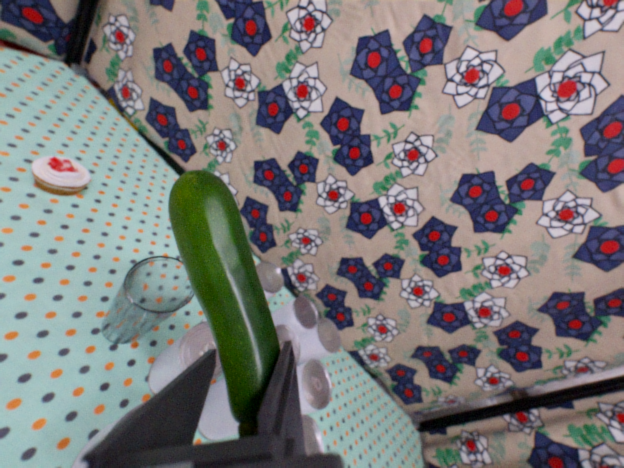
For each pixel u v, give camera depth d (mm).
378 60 435
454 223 514
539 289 501
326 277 644
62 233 358
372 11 407
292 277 670
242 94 529
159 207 515
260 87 516
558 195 445
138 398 312
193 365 119
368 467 514
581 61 369
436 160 474
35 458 233
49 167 361
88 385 287
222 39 486
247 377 119
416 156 478
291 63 481
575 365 543
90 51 572
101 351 313
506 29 372
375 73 446
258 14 456
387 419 654
